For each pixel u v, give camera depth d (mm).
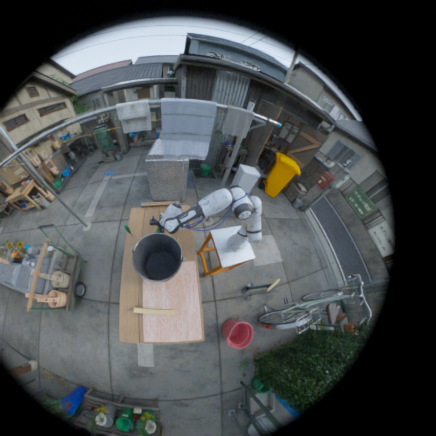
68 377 675
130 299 743
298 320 672
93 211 2095
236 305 1351
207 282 1518
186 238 990
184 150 696
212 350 1070
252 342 1075
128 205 2159
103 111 397
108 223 1952
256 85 975
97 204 2189
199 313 708
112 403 546
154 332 638
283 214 2205
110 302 1337
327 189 1489
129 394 717
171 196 2065
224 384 809
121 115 441
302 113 1110
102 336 1093
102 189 2431
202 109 447
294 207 2368
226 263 965
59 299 946
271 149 2494
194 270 859
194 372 925
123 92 2145
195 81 1088
